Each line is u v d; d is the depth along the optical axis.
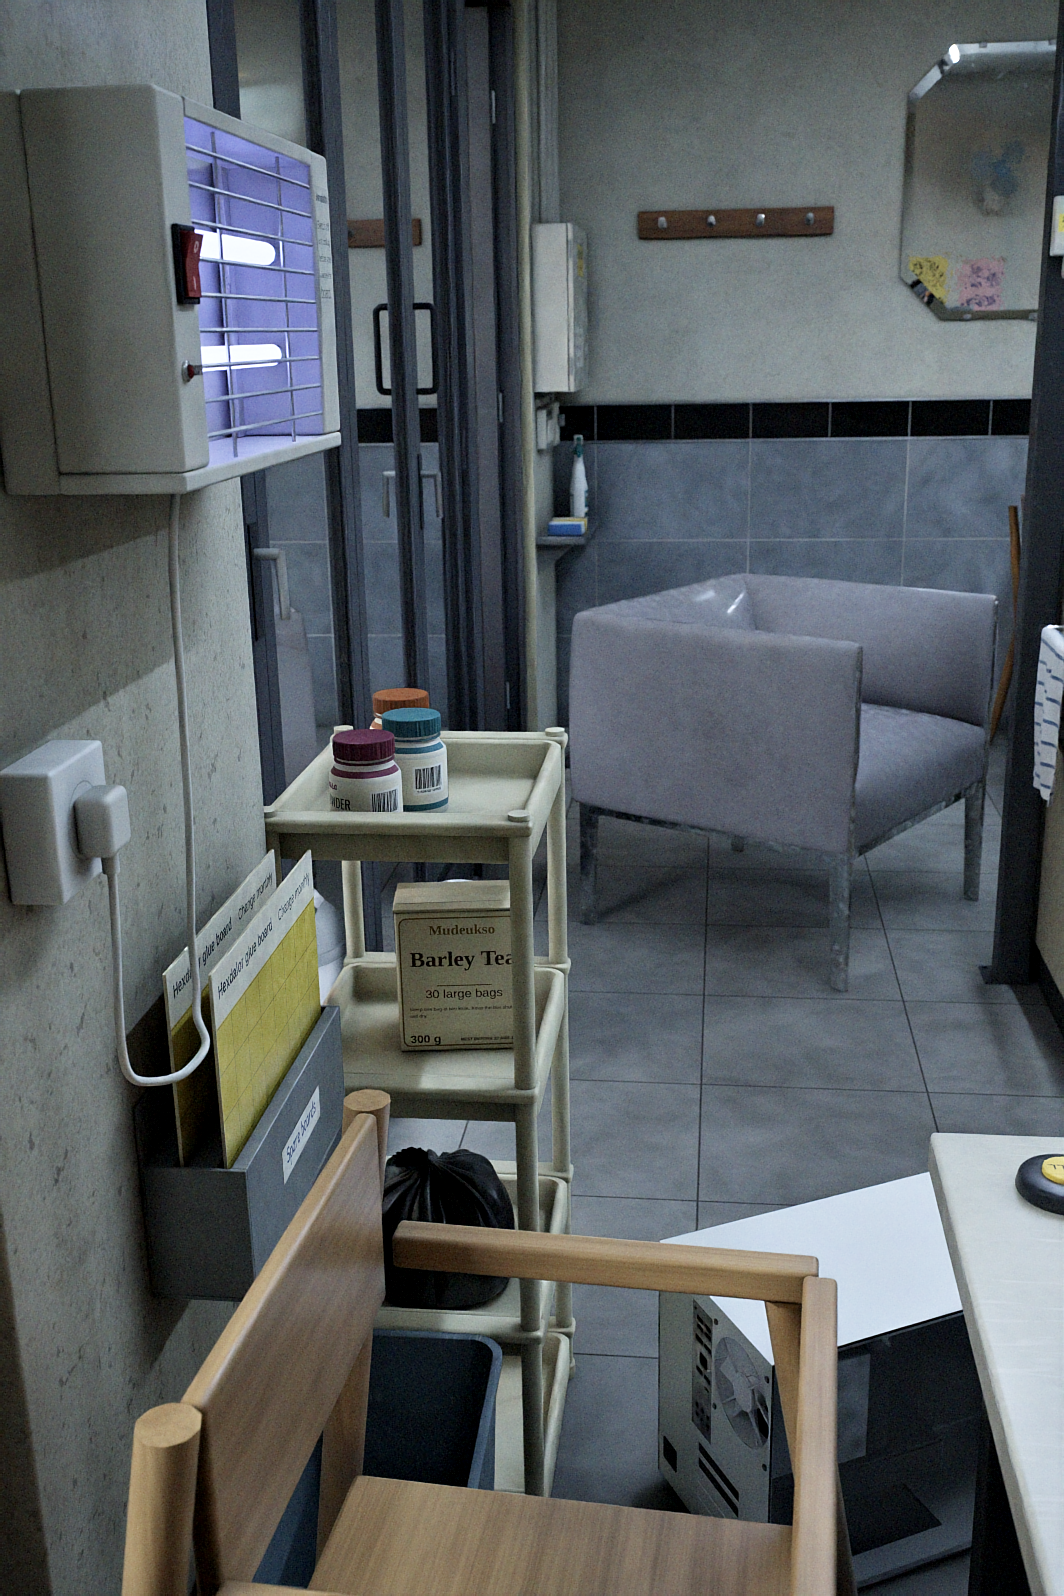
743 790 3.238
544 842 4.209
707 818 3.313
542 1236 1.060
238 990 1.210
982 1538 1.144
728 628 3.196
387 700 1.720
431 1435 1.615
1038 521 2.972
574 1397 2.016
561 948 1.876
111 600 1.121
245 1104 1.233
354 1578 1.043
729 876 3.919
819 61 4.739
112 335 0.914
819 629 3.654
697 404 5.061
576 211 4.943
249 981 1.238
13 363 0.925
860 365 4.976
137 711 1.175
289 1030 1.357
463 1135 2.681
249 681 1.454
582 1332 2.147
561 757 1.810
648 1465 1.893
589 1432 1.952
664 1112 2.745
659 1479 1.870
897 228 4.848
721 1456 1.696
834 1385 0.906
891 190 4.819
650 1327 2.155
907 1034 3.027
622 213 4.929
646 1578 1.038
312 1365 0.915
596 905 3.740
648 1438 1.939
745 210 4.868
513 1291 1.796
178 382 0.919
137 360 0.916
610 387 5.086
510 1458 1.858
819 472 5.078
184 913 1.286
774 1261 1.026
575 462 5.051
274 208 1.119
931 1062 2.910
